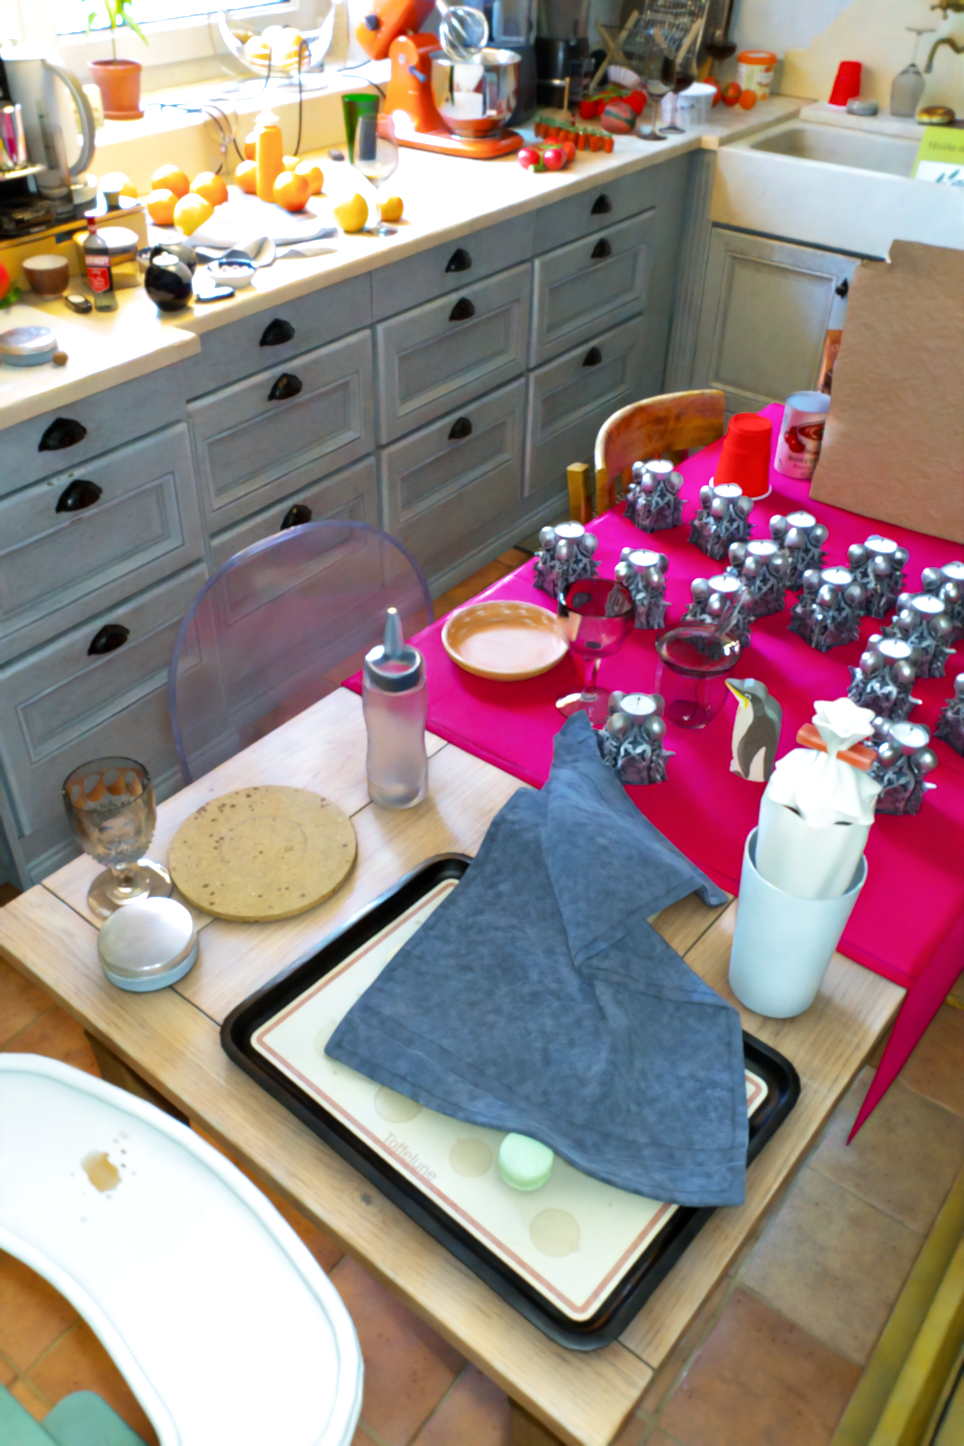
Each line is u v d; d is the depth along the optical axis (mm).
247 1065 991
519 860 1157
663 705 1295
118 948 1067
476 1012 1037
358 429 2472
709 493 1675
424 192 2619
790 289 3203
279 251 2269
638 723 1269
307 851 1200
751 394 3416
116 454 1929
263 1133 961
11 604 1895
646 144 3009
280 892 1156
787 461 1882
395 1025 1023
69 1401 1195
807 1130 973
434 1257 883
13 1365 1533
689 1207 916
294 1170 936
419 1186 922
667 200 3152
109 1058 1241
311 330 2258
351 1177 932
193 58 2875
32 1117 935
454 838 1234
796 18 3426
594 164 2840
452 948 1093
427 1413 1493
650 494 1713
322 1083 993
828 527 1768
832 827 913
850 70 3290
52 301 2035
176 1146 917
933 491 1713
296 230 2325
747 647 1517
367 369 2417
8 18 2499
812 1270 1647
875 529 1766
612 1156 940
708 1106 978
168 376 1960
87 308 1990
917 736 1234
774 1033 1048
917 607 1436
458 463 2847
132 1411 1489
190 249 2066
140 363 1861
